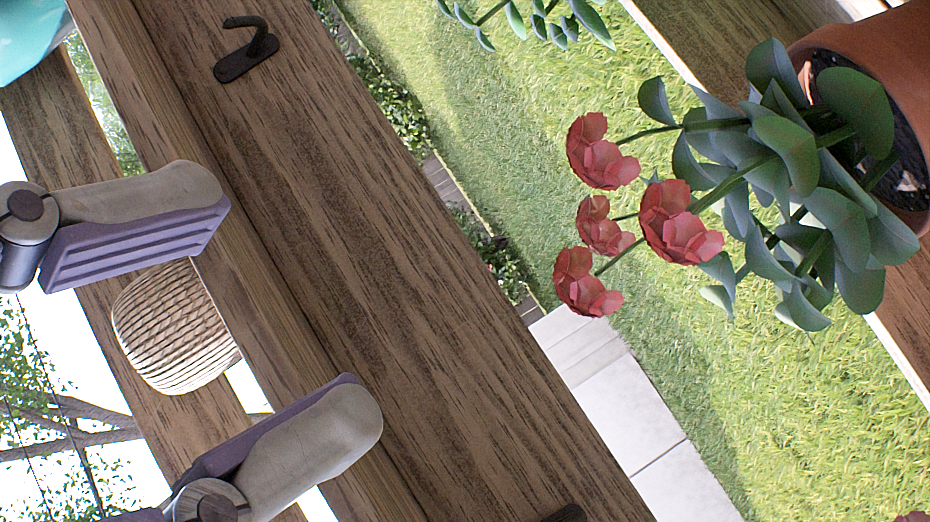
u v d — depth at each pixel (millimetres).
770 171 376
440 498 526
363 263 573
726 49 601
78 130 619
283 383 404
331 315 565
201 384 492
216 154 604
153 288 469
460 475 530
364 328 561
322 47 623
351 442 138
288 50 624
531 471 527
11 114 629
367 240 578
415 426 540
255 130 607
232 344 477
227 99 616
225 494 117
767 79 425
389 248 575
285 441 129
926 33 391
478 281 564
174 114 526
